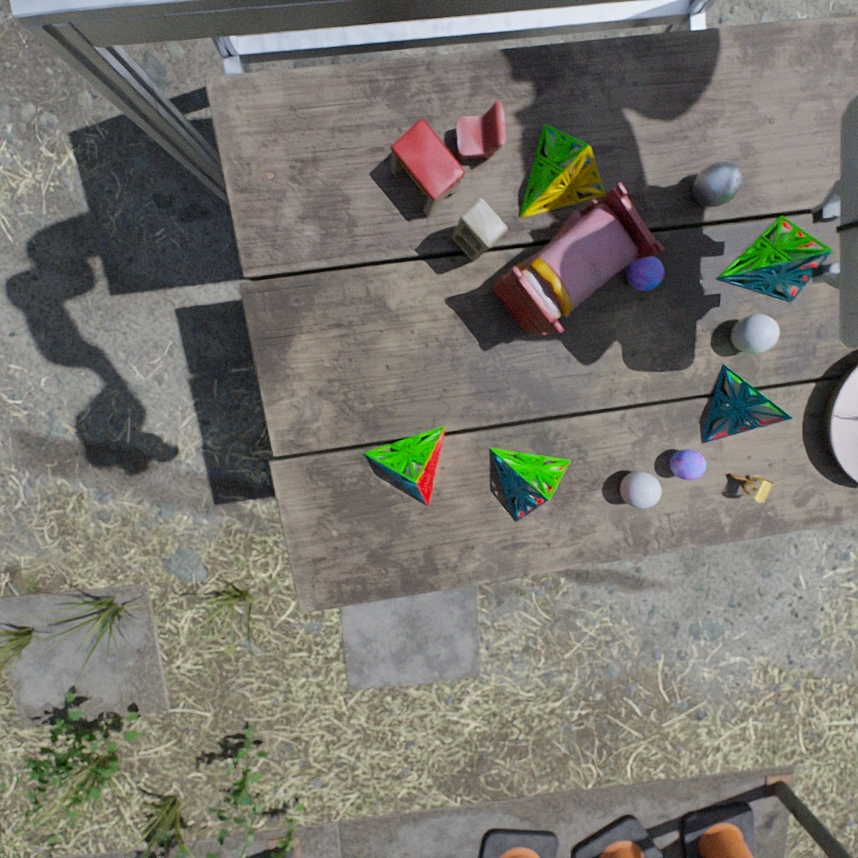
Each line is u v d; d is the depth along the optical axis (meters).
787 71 0.464
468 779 1.542
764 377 0.519
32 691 1.350
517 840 1.567
